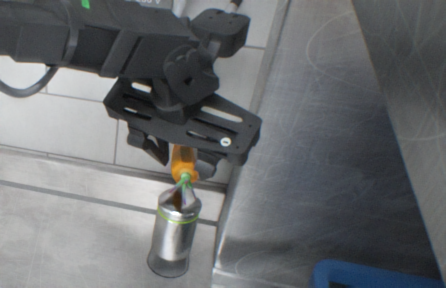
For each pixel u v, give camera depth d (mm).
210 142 499
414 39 179
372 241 640
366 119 549
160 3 564
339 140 572
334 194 615
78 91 735
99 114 748
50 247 753
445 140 143
